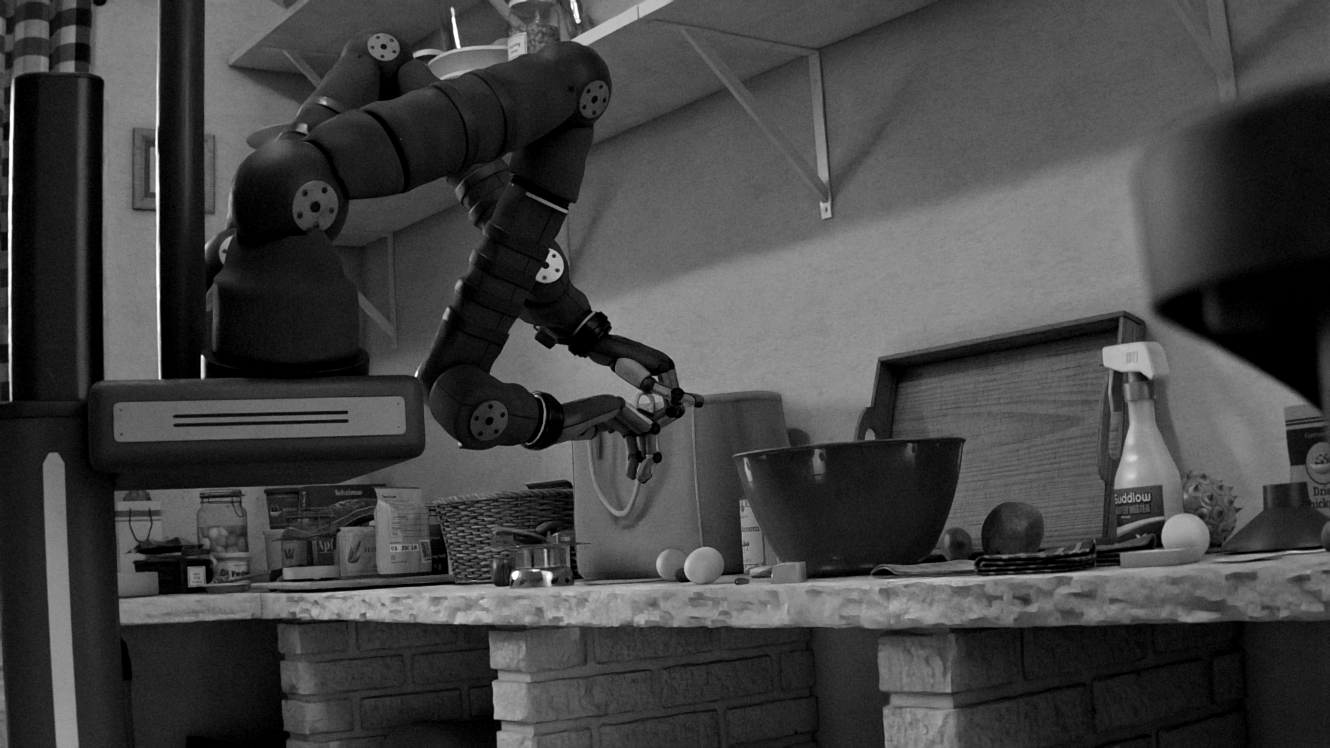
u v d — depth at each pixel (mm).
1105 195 1979
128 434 1349
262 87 3623
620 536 2415
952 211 2198
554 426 1712
